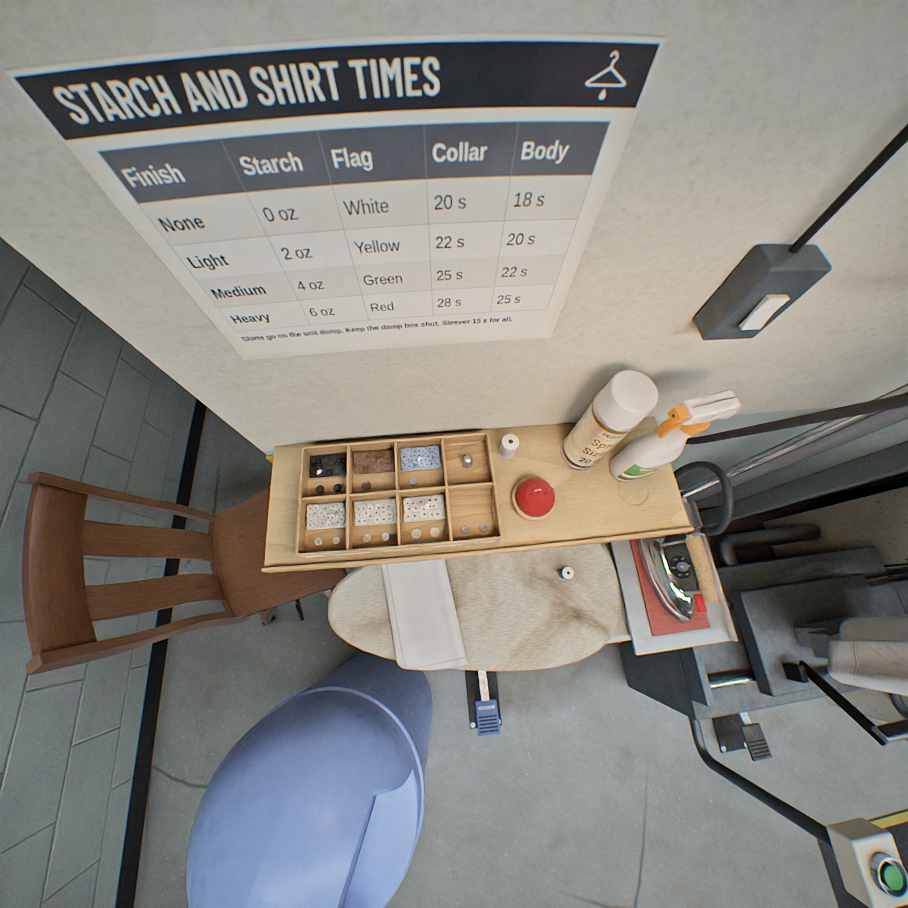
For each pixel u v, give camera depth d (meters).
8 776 0.907
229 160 0.208
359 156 0.215
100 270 0.269
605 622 0.814
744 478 0.839
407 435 0.618
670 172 0.242
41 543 0.781
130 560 1.416
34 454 1.077
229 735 1.433
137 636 0.865
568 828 1.328
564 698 1.506
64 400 1.189
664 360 0.470
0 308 1.000
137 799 1.294
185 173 0.211
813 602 1.085
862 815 1.328
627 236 0.290
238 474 1.875
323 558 0.539
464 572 0.855
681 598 0.793
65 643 0.723
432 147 0.214
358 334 0.368
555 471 0.596
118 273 0.274
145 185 0.214
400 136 0.207
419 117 0.198
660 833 1.319
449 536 0.540
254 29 0.160
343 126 0.199
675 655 1.141
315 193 0.233
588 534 0.557
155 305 0.308
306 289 0.308
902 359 0.517
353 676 1.036
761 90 0.197
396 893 1.246
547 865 1.282
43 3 0.141
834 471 0.625
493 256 0.295
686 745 1.435
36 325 1.105
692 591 0.764
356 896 0.678
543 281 0.324
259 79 0.174
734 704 1.062
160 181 0.213
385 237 0.269
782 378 0.544
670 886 1.254
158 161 0.203
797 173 0.245
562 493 0.582
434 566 0.852
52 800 1.007
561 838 1.316
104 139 0.188
